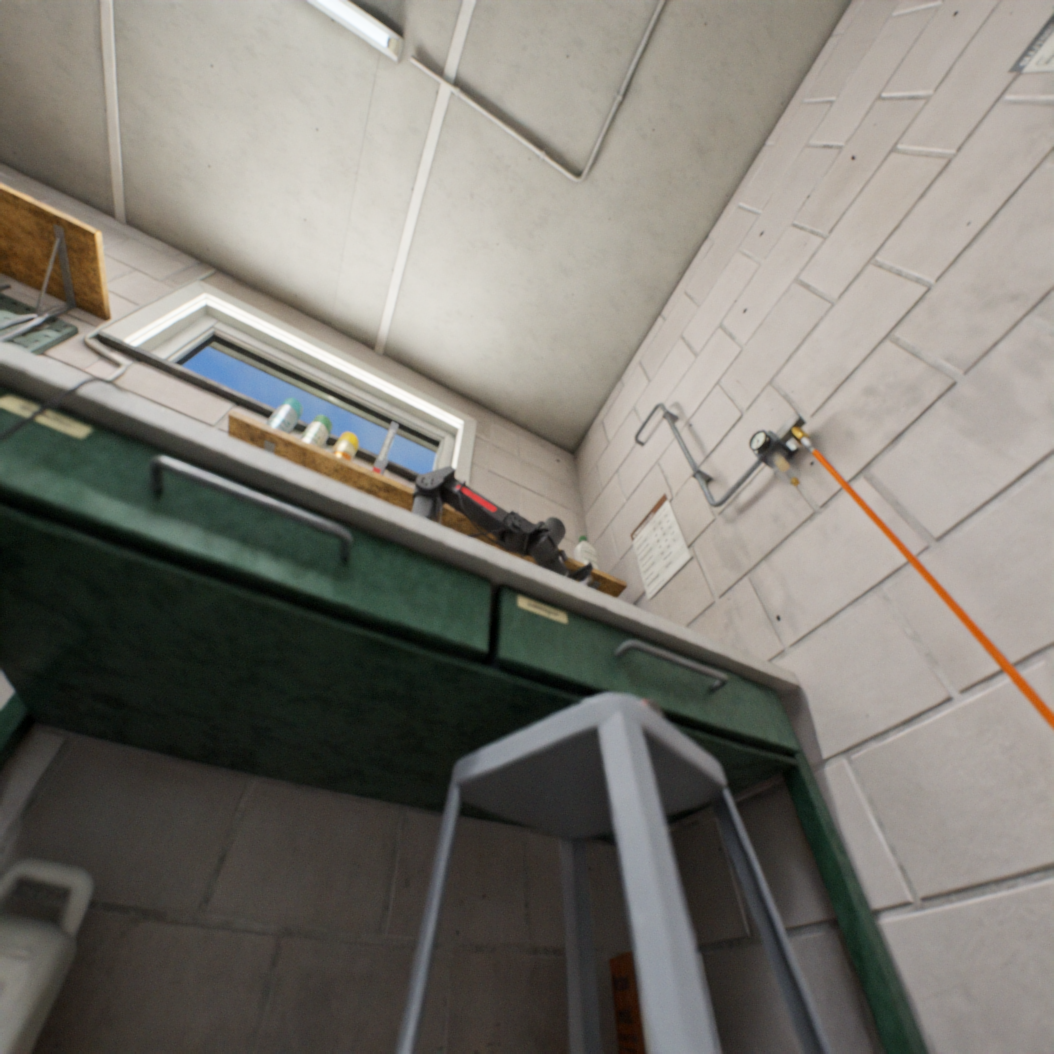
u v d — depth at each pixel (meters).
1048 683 0.519
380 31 1.280
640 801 0.318
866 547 0.799
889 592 0.738
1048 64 0.690
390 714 0.607
